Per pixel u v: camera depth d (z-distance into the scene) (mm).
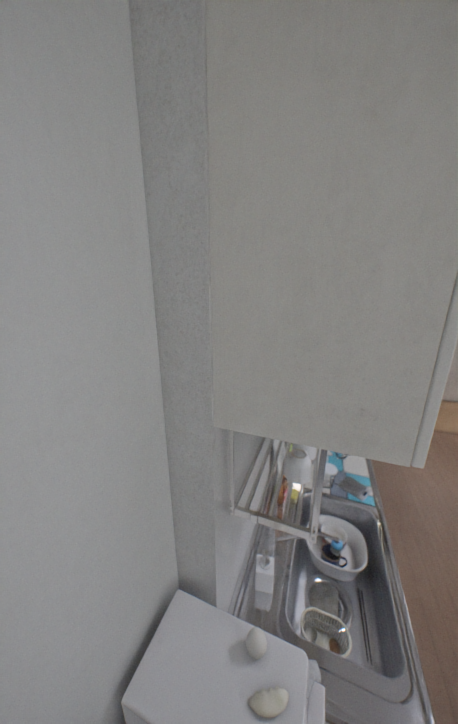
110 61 351
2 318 264
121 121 378
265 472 1210
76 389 353
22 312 281
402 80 293
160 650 534
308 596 1034
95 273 363
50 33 279
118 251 398
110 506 437
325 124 330
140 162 422
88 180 338
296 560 1116
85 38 316
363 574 1104
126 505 476
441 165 300
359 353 389
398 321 359
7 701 308
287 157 355
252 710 457
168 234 443
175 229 435
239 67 348
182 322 480
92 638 429
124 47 370
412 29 280
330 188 346
